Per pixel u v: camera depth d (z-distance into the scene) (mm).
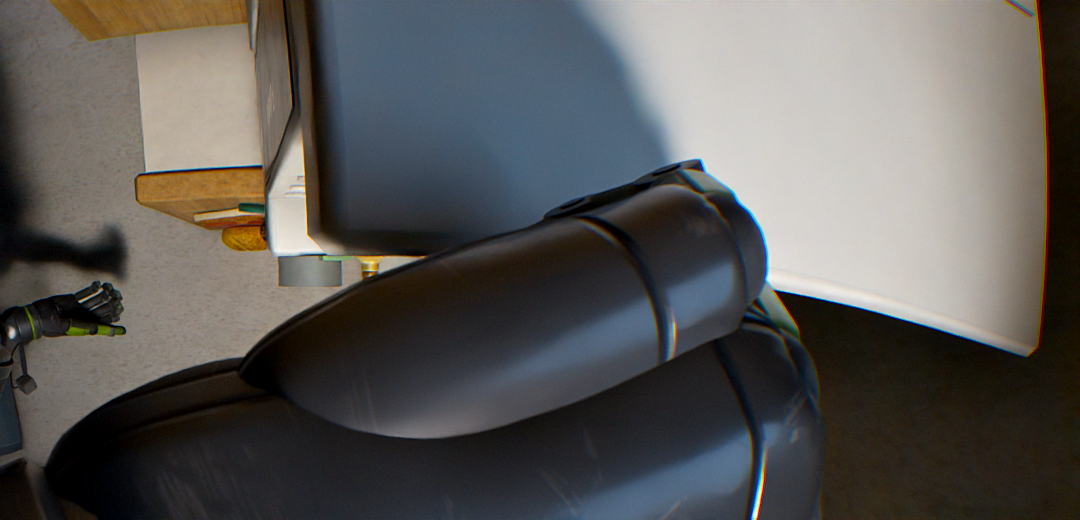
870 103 70
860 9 58
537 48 109
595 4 100
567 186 119
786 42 79
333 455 62
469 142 123
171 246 1225
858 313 240
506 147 120
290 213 415
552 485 55
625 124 109
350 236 139
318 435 63
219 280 1220
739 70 90
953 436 147
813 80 79
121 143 1182
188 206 629
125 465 70
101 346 1335
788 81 84
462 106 120
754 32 83
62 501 74
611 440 53
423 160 127
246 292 1212
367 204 134
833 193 89
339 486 61
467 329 57
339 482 61
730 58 90
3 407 1397
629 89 105
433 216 131
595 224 53
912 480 191
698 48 93
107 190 1222
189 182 561
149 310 1281
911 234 77
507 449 57
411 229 133
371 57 122
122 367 1337
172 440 68
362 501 60
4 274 1344
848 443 266
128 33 504
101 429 76
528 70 112
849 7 61
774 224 101
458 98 120
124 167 1197
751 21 82
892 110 66
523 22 108
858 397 251
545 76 111
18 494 73
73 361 1364
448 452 60
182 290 1248
